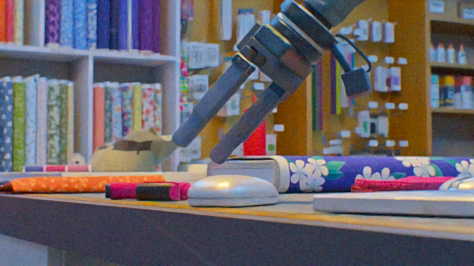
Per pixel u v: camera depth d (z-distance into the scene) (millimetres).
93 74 4251
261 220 545
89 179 1216
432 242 406
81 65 4027
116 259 767
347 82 835
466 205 539
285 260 519
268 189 761
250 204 729
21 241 1132
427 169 1281
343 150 5252
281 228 524
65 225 898
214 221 602
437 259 402
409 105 5268
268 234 537
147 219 707
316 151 5031
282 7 858
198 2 4827
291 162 1173
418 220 529
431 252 406
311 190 1189
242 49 835
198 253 623
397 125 5364
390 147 5419
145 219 711
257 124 920
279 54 832
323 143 5182
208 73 4491
